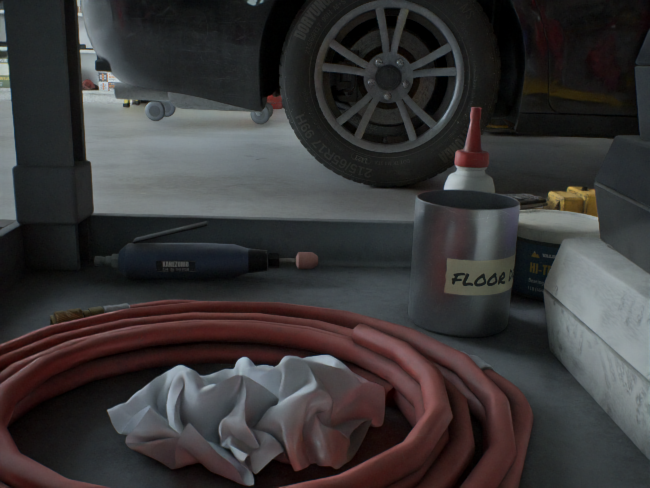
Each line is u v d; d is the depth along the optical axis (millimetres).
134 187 2139
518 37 2201
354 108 2216
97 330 520
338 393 438
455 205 664
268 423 398
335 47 2163
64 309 640
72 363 468
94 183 2183
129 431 405
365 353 492
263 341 528
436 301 603
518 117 2164
